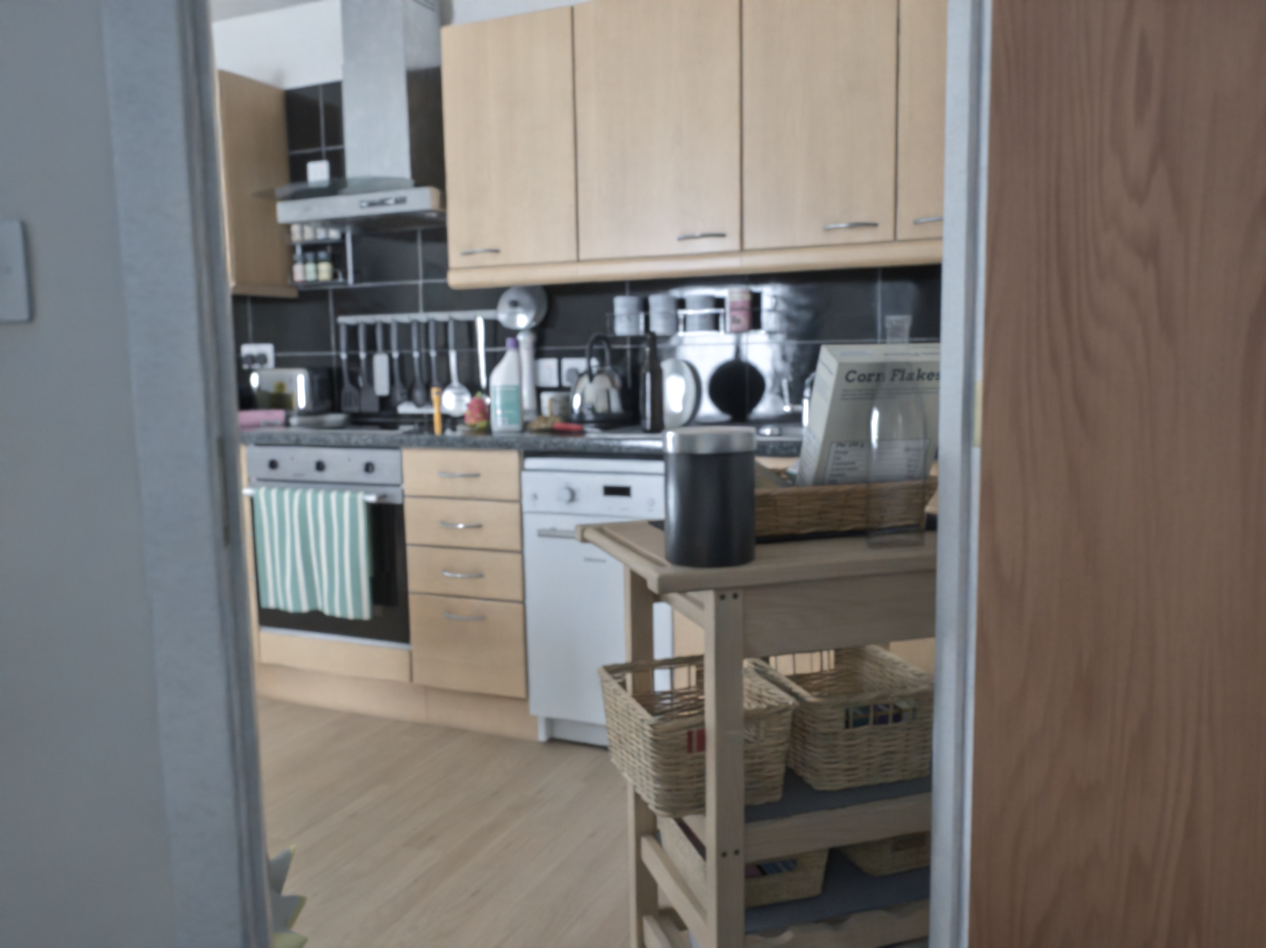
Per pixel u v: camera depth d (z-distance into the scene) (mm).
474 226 3076
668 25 2754
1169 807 1003
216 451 926
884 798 1478
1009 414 1057
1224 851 977
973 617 1165
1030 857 1095
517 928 2000
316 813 2528
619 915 2040
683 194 2795
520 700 2983
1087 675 1037
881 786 1515
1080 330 1006
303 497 3038
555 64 2904
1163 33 934
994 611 1090
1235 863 972
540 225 2985
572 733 2947
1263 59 889
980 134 1107
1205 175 925
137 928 958
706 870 1467
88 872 942
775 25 2637
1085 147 985
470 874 2214
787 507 1485
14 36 849
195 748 937
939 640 1240
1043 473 1043
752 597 1341
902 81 2527
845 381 1415
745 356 3104
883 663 1696
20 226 859
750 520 1326
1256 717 947
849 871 1596
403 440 2932
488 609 2906
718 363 3142
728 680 1335
